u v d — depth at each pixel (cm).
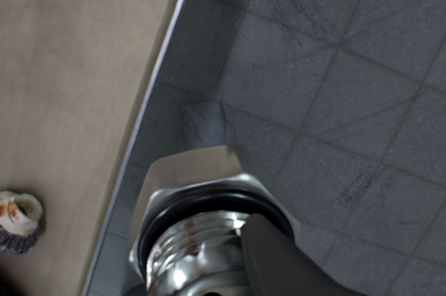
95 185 21.7
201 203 7.9
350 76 111.1
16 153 21.2
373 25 106.3
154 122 116.6
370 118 115.1
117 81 19.8
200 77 112.1
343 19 106.0
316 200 124.1
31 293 24.4
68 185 21.8
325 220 126.4
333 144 117.9
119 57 19.4
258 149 118.8
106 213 22.6
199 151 8.9
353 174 121.0
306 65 110.4
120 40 19.1
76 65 19.6
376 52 108.7
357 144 117.8
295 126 116.3
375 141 117.4
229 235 7.2
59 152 21.1
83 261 23.4
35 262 23.6
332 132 116.7
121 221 127.8
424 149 117.9
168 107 115.1
